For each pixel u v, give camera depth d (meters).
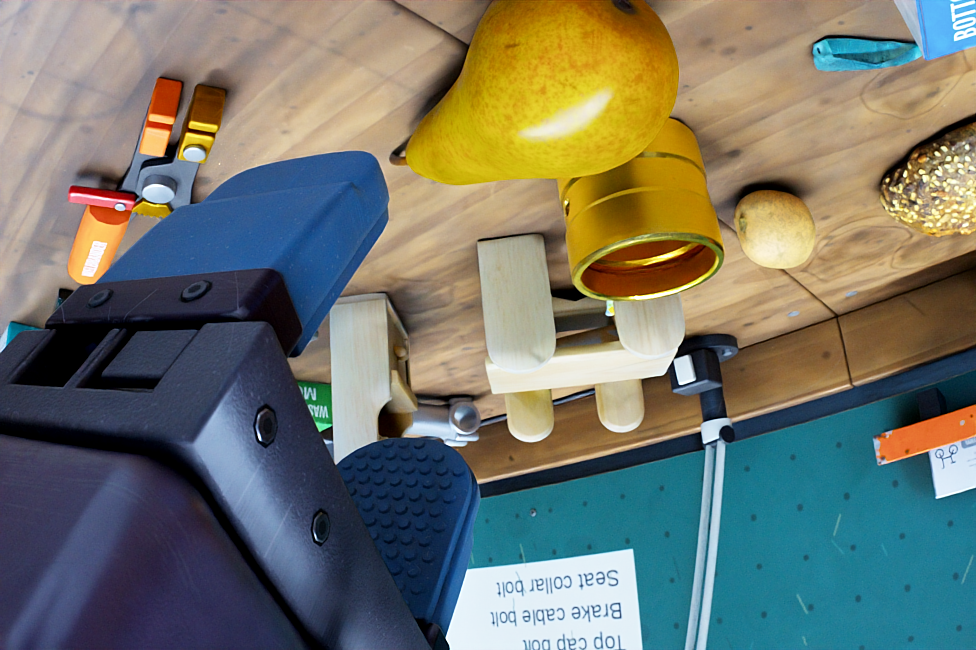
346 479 0.173
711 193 0.410
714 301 0.579
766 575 0.639
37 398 0.078
